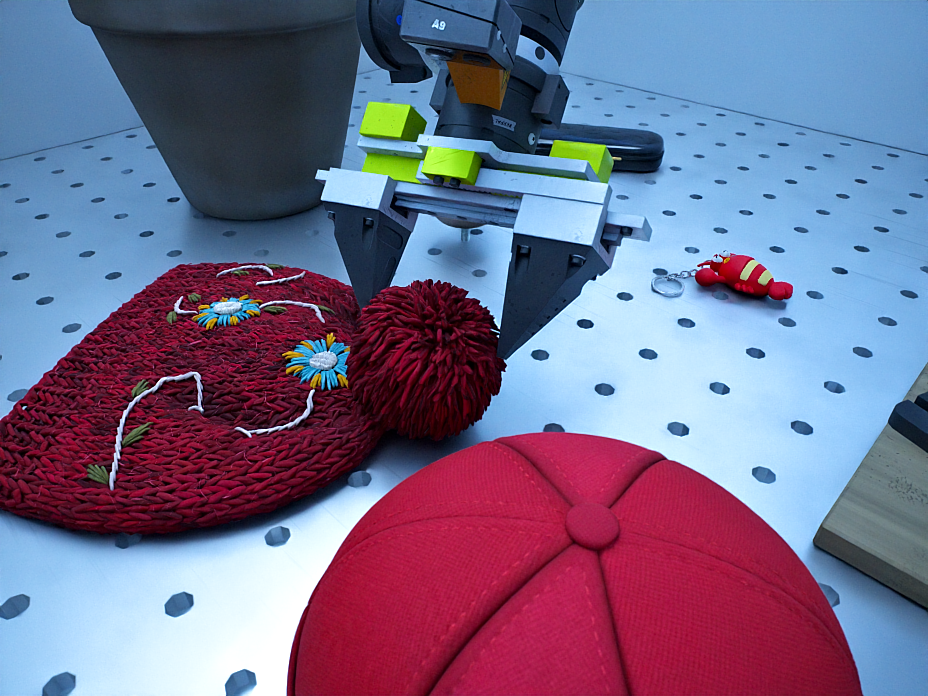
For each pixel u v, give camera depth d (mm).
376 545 219
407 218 399
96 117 782
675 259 555
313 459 341
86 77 757
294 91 531
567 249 323
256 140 547
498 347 351
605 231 330
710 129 819
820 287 520
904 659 279
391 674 187
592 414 401
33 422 365
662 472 227
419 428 351
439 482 229
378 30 409
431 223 608
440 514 213
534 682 172
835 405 408
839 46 762
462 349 341
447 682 178
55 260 552
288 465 336
